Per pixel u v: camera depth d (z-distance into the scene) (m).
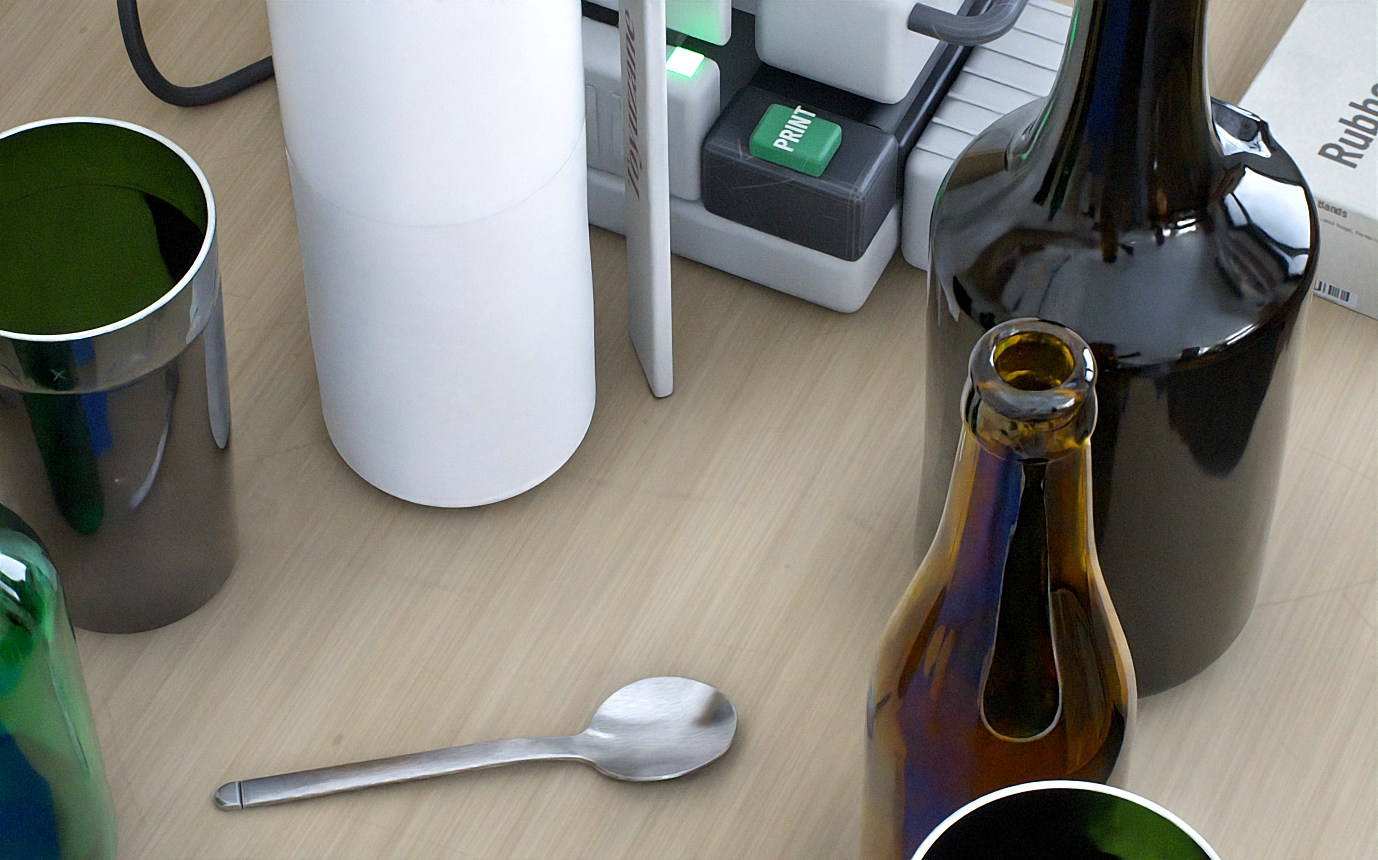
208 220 0.934
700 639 1.015
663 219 1.009
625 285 1.095
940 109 1.071
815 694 1.003
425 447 1.014
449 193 0.935
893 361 1.075
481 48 0.901
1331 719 0.995
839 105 1.068
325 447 1.058
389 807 0.982
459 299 0.967
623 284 1.095
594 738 0.992
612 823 0.978
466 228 0.947
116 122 0.955
